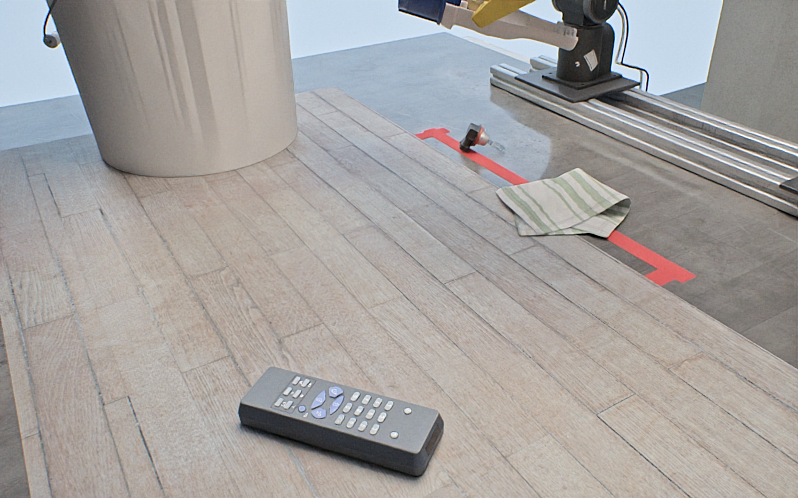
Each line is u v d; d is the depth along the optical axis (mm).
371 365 564
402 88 1163
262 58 857
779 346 579
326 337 596
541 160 906
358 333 600
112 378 556
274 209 797
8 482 472
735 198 806
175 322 617
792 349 576
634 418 510
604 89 1033
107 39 781
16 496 462
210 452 488
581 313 620
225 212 793
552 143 954
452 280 668
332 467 475
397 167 891
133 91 812
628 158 907
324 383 514
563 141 959
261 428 500
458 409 520
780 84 1928
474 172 875
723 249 711
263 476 469
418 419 481
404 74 1228
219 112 844
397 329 604
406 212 787
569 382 543
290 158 920
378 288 658
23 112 1078
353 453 475
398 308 630
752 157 887
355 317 619
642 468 470
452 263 694
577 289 652
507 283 662
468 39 1431
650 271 678
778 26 1886
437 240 733
